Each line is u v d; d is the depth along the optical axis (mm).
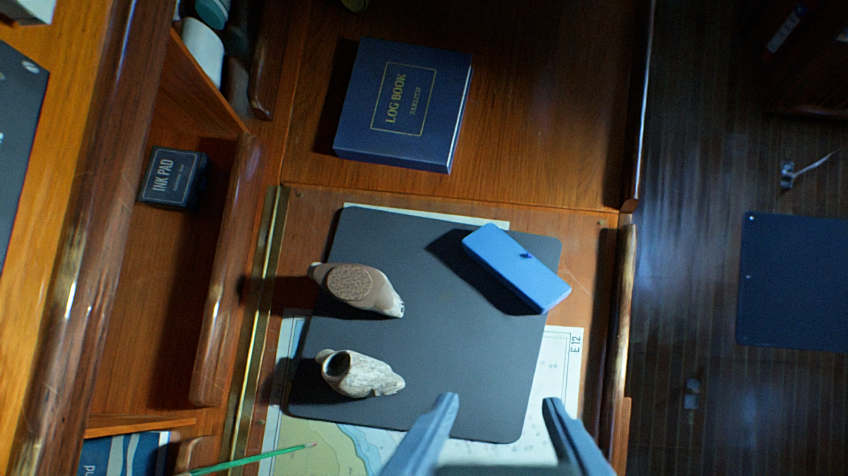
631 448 1213
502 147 387
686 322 1260
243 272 359
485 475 50
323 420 354
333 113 380
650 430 1222
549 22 402
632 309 1253
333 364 340
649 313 1255
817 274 1298
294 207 370
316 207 371
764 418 1247
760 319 1272
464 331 363
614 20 407
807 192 1326
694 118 1325
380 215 368
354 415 351
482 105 390
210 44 353
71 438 186
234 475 345
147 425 290
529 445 363
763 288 1282
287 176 372
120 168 194
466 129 387
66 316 179
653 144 1307
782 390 1259
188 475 207
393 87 368
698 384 1250
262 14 353
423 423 123
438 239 369
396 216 369
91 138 183
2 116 155
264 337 357
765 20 1304
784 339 1271
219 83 366
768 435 1243
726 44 1357
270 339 358
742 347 1264
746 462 1231
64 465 184
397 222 369
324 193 373
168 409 347
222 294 336
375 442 355
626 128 398
